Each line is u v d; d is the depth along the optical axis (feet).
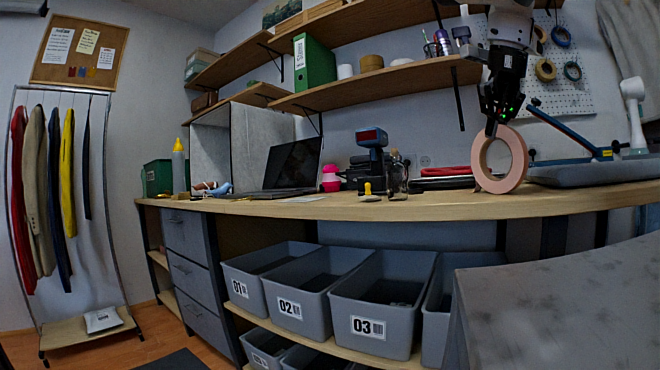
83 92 2.648
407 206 1.230
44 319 1.657
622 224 1.624
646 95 0.941
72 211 2.282
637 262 0.224
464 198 1.221
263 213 1.800
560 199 0.799
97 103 3.513
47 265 1.631
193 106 5.476
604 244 1.712
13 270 1.300
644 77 0.892
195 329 3.104
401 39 3.454
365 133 1.853
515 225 2.677
